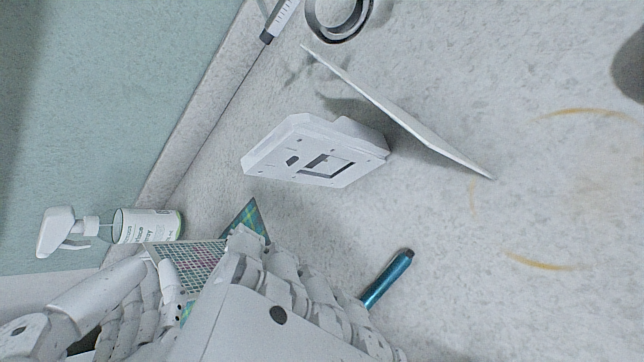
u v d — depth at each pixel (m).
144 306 0.218
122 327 0.212
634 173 0.180
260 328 0.073
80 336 0.087
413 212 0.271
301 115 0.207
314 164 0.271
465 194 0.243
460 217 0.244
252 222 0.433
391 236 0.283
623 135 0.185
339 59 0.356
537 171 0.212
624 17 0.191
